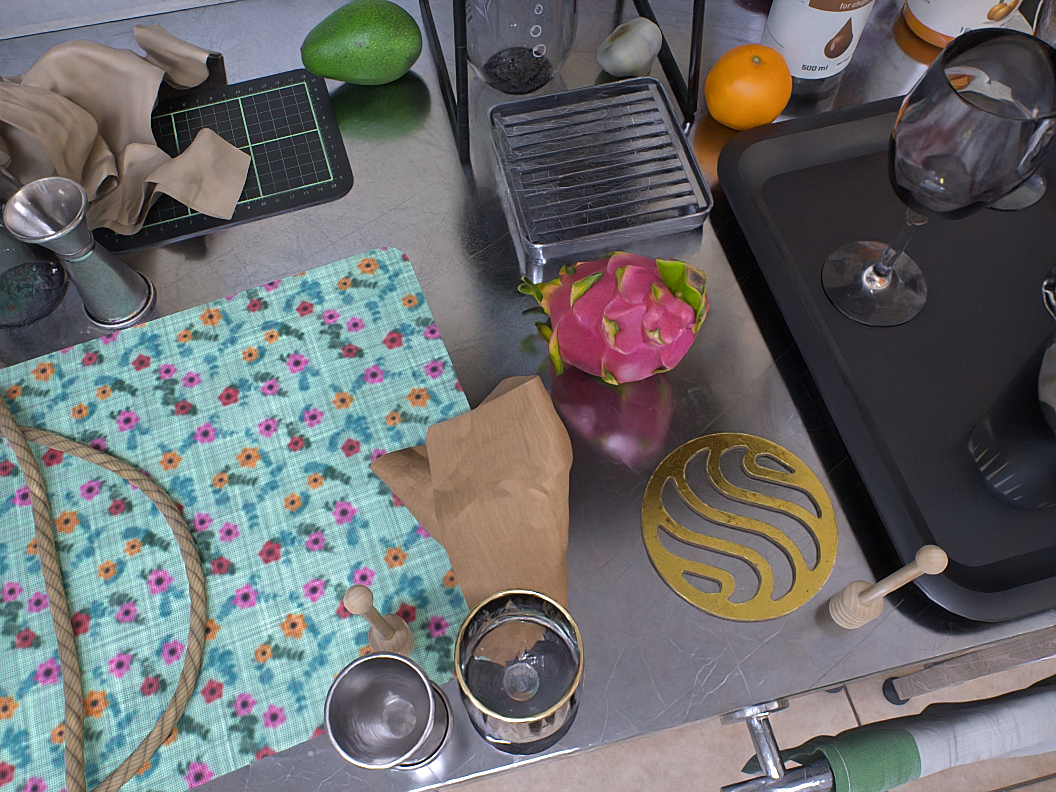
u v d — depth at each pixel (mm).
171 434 492
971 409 490
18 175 537
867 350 509
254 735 416
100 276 496
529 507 408
